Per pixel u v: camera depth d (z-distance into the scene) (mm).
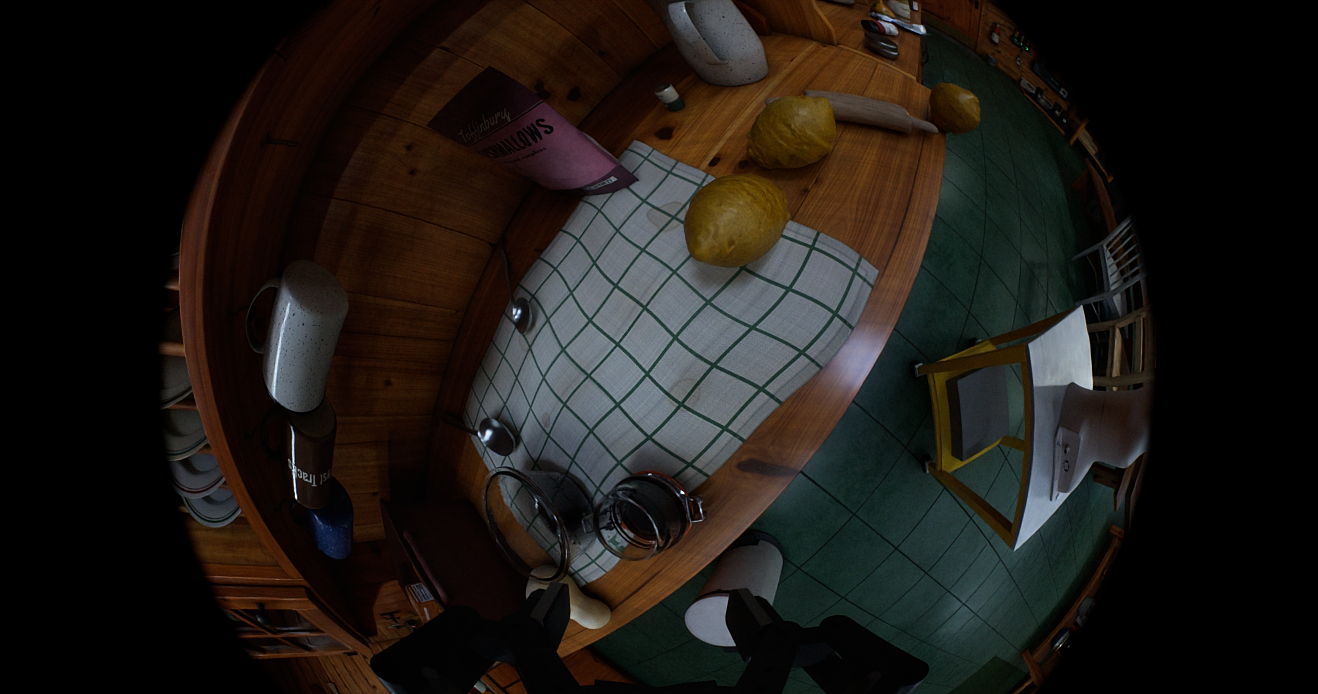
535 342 388
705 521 284
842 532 942
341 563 285
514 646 52
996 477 574
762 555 956
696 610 740
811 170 248
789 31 219
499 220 424
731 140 286
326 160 93
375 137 148
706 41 194
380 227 255
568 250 374
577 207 373
